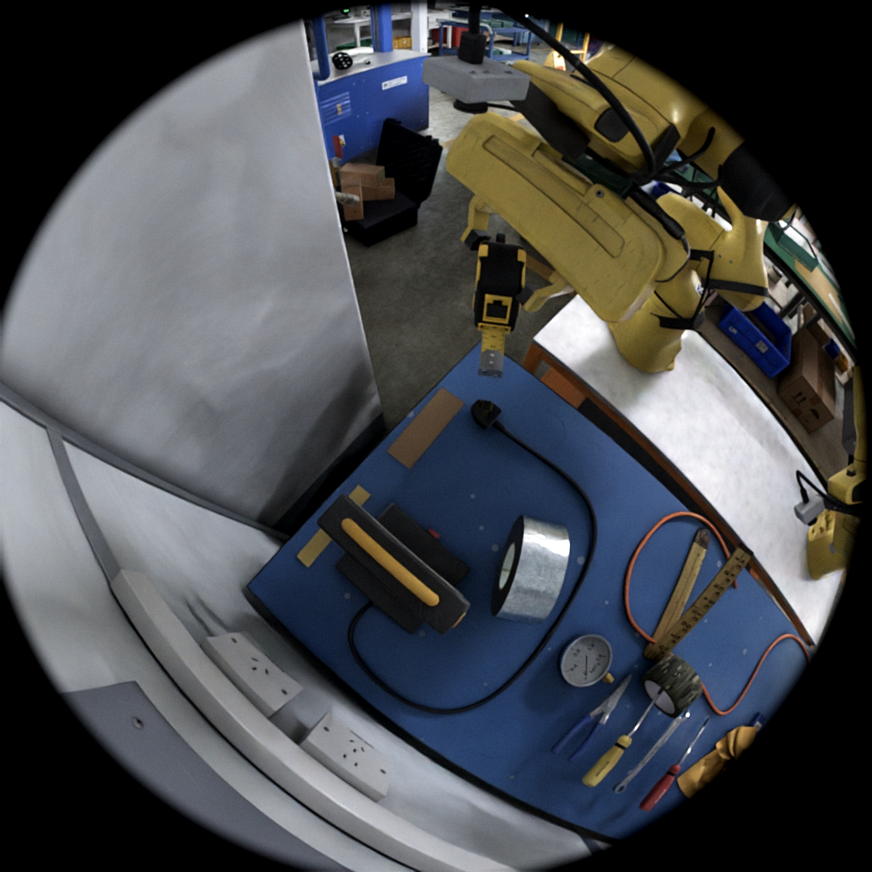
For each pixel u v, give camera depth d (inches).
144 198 11.26
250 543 32.99
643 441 29.65
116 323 14.44
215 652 10.77
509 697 19.00
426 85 68.42
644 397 29.95
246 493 36.73
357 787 9.27
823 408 43.69
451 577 20.23
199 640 12.78
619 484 23.04
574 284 9.70
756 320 54.89
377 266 68.58
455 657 19.91
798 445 56.89
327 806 7.73
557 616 20.55
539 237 9.85
